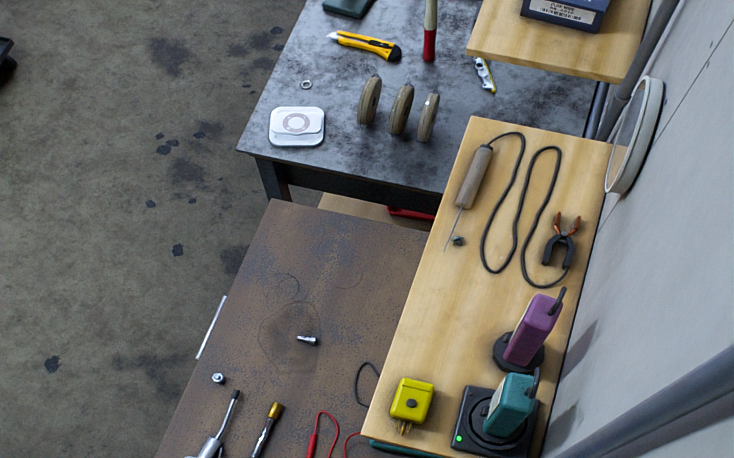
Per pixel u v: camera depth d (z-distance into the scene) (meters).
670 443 0.494
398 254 1.686
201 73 2.966
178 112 2.894
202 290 2.602
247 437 1.526
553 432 0.967
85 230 2.696
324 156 1.787
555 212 1.153
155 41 3.030
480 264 1.119
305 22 1.947
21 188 2.765
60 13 3.089
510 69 1.885
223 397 1.559
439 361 1.061
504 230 1.142
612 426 0.538
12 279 2.622
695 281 0.552
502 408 0.831
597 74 1.282
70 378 2.481
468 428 0.994
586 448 0.610
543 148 1.195
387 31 1.934
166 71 2.971
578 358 0.954
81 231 2.694
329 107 1.842
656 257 0.700
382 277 1.664
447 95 1.855
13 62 2.915
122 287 2.608
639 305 0.708
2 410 2.440
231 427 1.534
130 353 2.514
